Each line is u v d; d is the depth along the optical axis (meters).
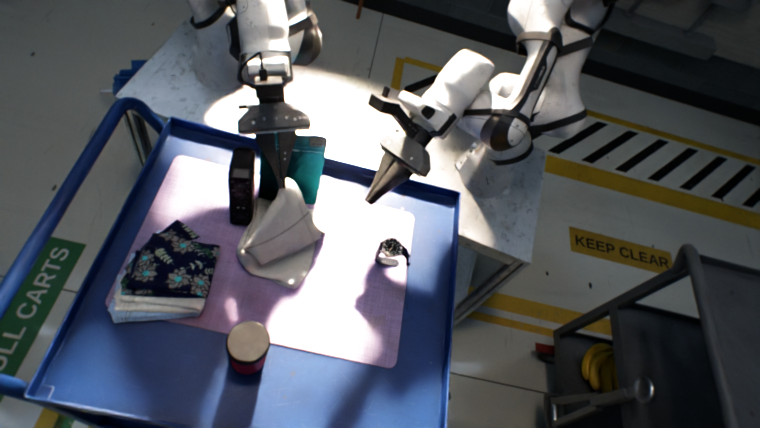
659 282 1.353
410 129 0.925
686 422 1.396
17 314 1.600
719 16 2.545
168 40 1.478
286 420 0.854
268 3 0.824
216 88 1.419
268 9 0.824
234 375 0.872
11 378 0.772
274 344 0.916
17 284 0.783
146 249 0.919
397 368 0.947
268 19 0.825
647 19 2.595
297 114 0.870
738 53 2.708
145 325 0.881
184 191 1.033
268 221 0.908
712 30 2.617
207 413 0.832
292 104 0.867
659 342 1.514
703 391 1.461
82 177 0.903
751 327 1.201
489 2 2.693
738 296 1.243
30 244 0.812
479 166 1.381
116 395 0.814
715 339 1.036
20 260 0.795
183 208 1.012
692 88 2.974
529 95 0.931
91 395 0.806
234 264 0.976
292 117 0.869
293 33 0.923
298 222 0.955
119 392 0.818
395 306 1.009
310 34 0.936
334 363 0.924
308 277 0.998
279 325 0.934
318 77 1.543
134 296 0.872
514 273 1.433
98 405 0.801
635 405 1.387
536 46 0.925
